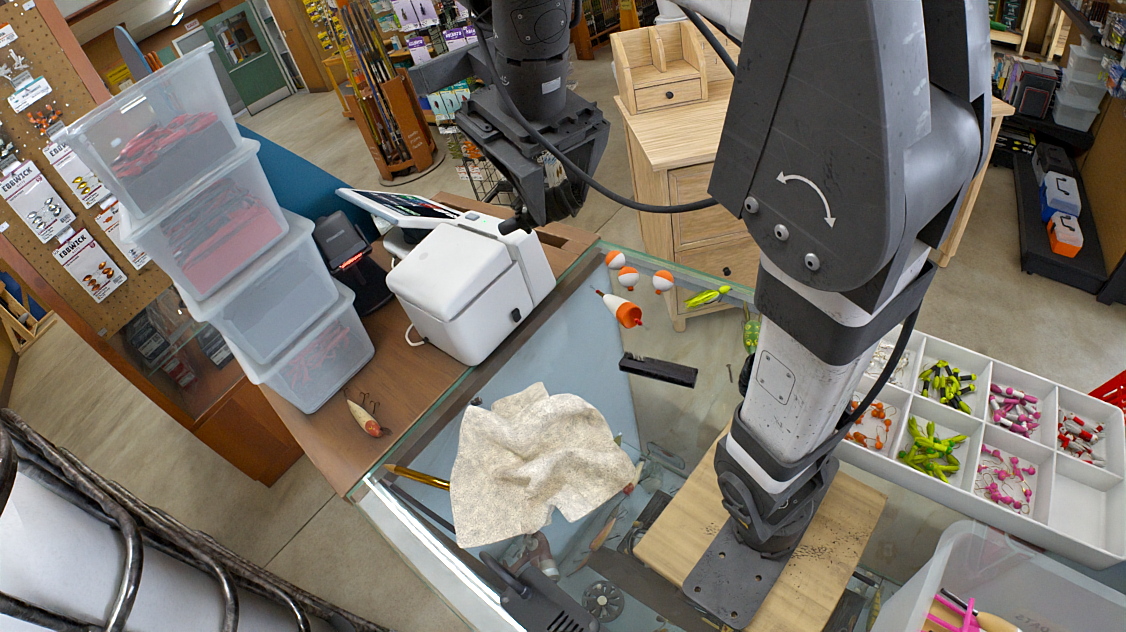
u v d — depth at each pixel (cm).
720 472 34.9
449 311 57.1
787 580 36.0
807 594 34.6
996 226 177.3
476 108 37.2
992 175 203.7
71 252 90.5
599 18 451.7
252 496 164.0
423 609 123.4
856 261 12.7
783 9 10.3
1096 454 32.6
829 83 10.5
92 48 408.5
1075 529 30.0
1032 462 36.0
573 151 41.2
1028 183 176.0
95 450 203.9
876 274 13.5
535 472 46.7
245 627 64.5
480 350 63.8
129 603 42.9
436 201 104.0
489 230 65.6
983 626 22.8
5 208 75.6
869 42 8.8
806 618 33.2
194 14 732.2
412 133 319.7
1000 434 37.4
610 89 384.7
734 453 30.8
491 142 37.4
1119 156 130.6
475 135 37.5
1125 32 107.3
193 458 185.0
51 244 87.4
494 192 271.1
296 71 822.7
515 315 66.2
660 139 136.3
